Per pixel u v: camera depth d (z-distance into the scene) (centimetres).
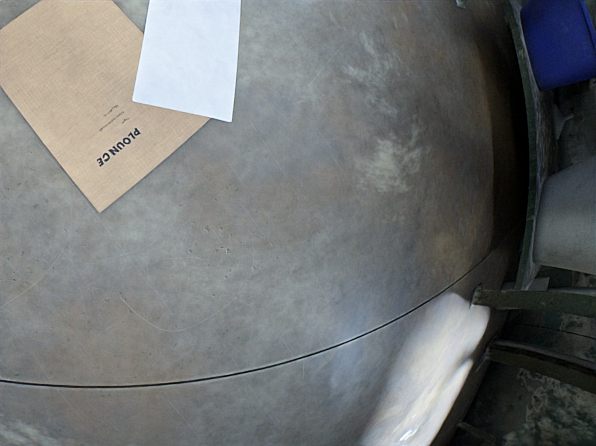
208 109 46.1
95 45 48.5
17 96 46.7
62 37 48.8
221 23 49.7
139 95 46.6
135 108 46.2
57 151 44.8
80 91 46.8
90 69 47.6
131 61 47.9
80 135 45.4
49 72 47.5
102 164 44.4
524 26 28.5
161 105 46.3
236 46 48.8
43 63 47.9
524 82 29.1
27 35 49.0
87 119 45.9
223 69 47.9
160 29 49.4
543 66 22.0
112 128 45.6
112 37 48.8
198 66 47.9
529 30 26.3
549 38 17.9
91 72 47.5
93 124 45.7
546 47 19.7
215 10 50.3
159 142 45.0
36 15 49.8
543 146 22.7
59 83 47.1
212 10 50.3
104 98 46.6
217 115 45.9
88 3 50.2
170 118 45.8
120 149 44.9
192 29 49.5
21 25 49.4
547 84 21.5
